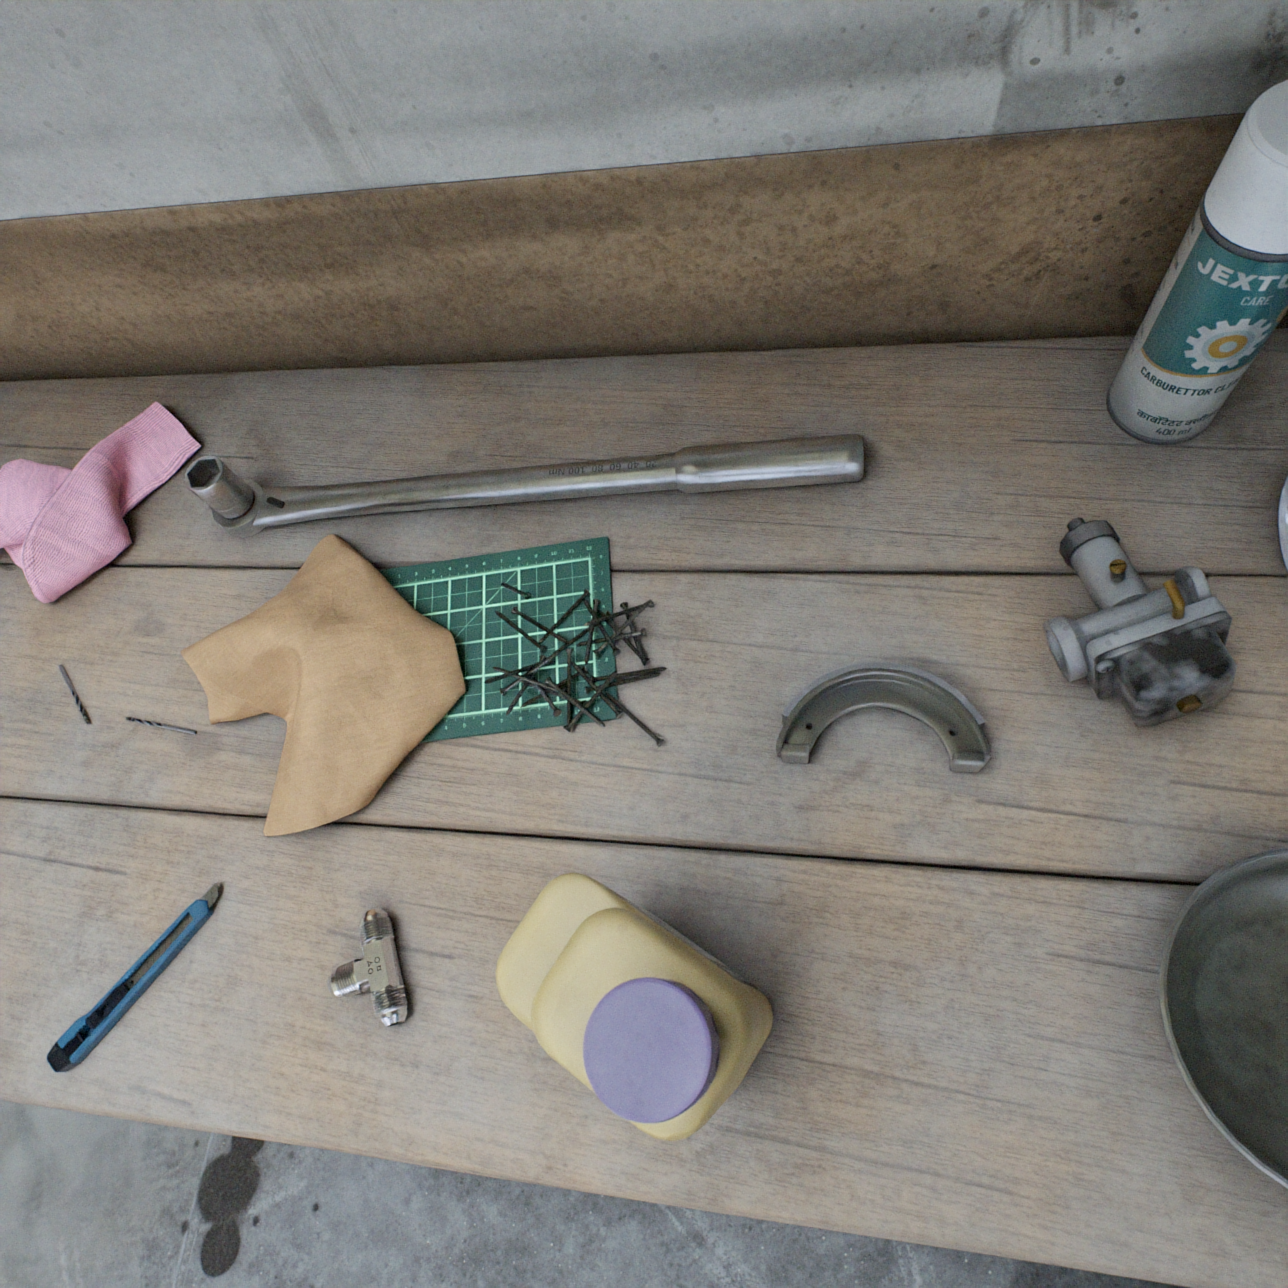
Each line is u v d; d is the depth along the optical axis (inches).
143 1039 20.89
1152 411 21.20
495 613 23.50
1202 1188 16.26
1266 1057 16.81
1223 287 17.57
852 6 16.96
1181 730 19.38
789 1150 17.67
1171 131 18.64
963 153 19.58
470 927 20.52
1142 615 18.84
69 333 28.67
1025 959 18.22
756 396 24.78
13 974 22.12
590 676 22.30
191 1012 20.93
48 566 25.29
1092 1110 17.02
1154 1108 16.85
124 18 18.63
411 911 20.92
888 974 18.57
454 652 22.67
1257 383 22.20
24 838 23.56
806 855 20.05
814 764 20.54
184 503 27.06
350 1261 48.24
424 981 20.24
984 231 21.45
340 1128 19.34
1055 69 17.68
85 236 24.59
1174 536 21.08
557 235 22.87
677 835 20.48
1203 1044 16.85
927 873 19.19
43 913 22.62
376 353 28.05
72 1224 51.57
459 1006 19.89
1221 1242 15.91
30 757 24.51
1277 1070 16.70
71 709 24.89
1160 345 19.74
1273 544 20.58
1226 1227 15.98
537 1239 47.05
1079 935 18.21
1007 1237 16.50
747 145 19.93
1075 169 19.67
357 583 23.03
